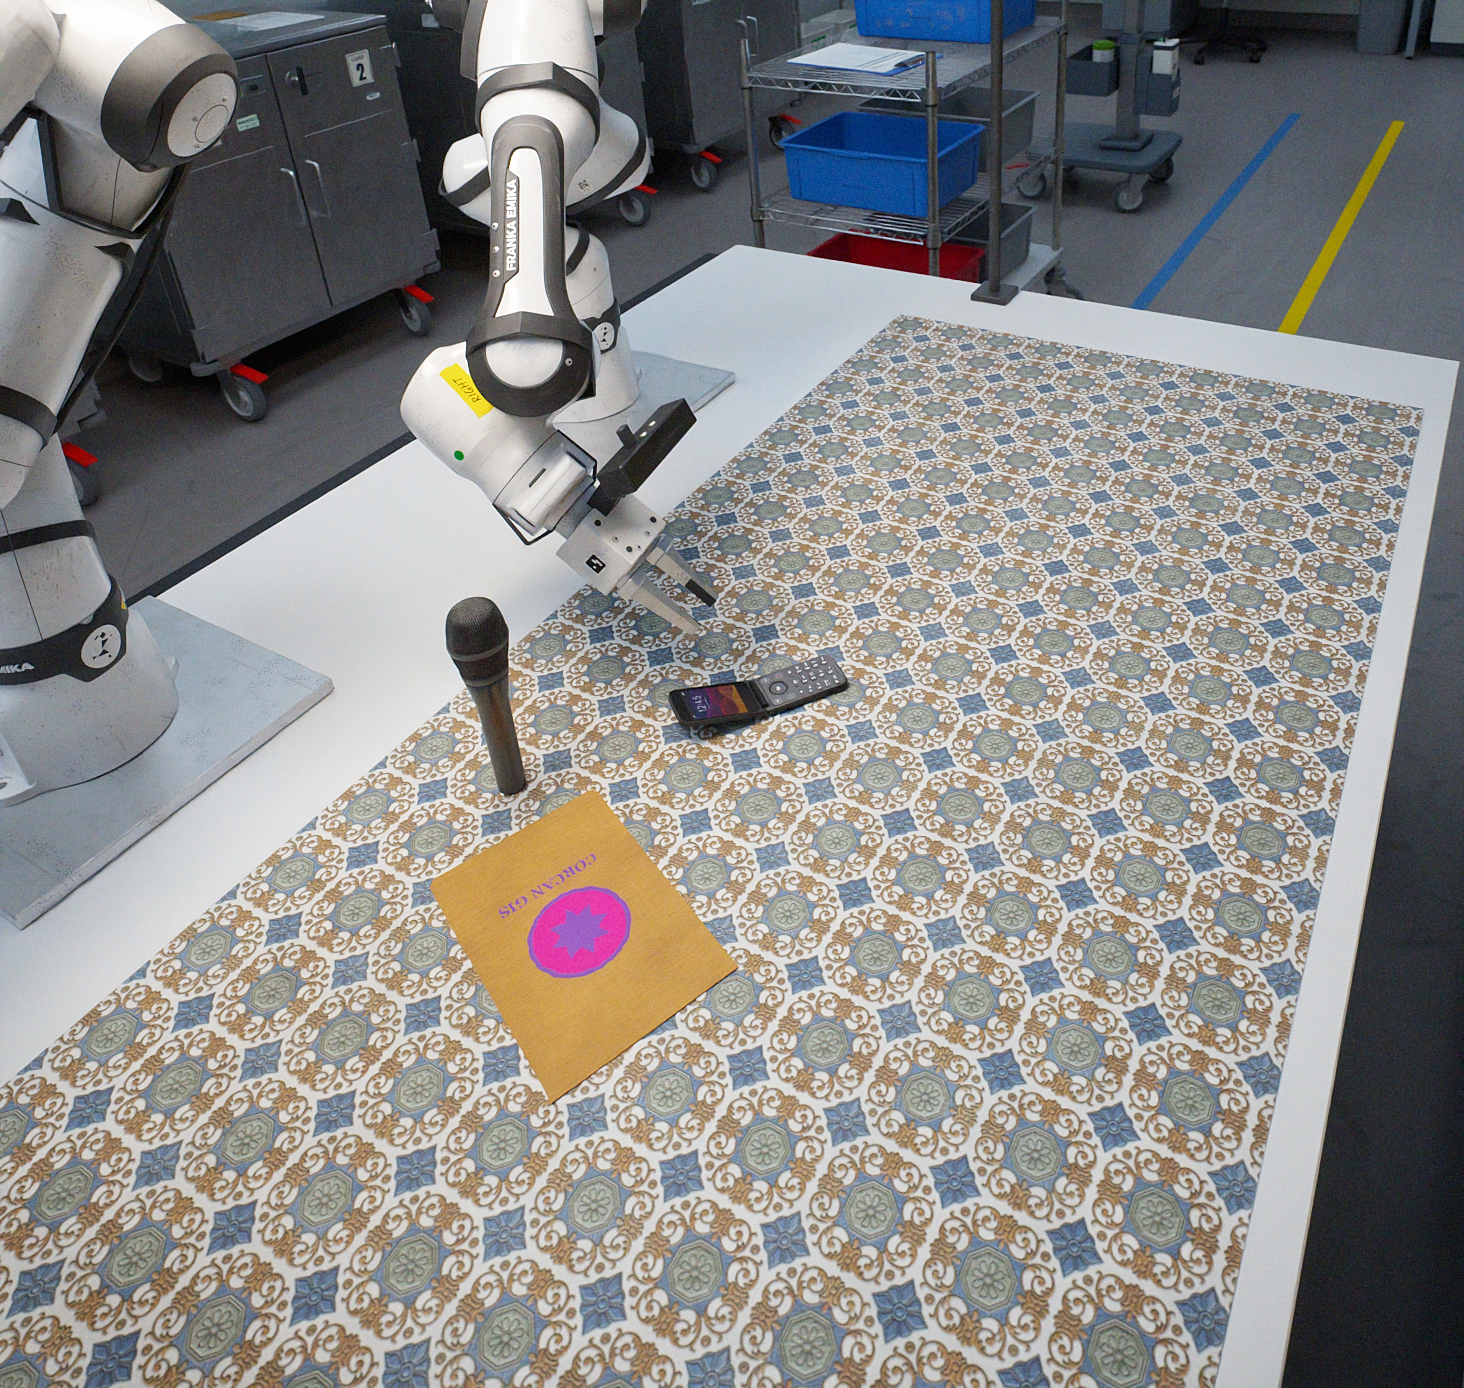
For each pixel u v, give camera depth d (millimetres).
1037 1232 676
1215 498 1339
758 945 852
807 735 1038
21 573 940
